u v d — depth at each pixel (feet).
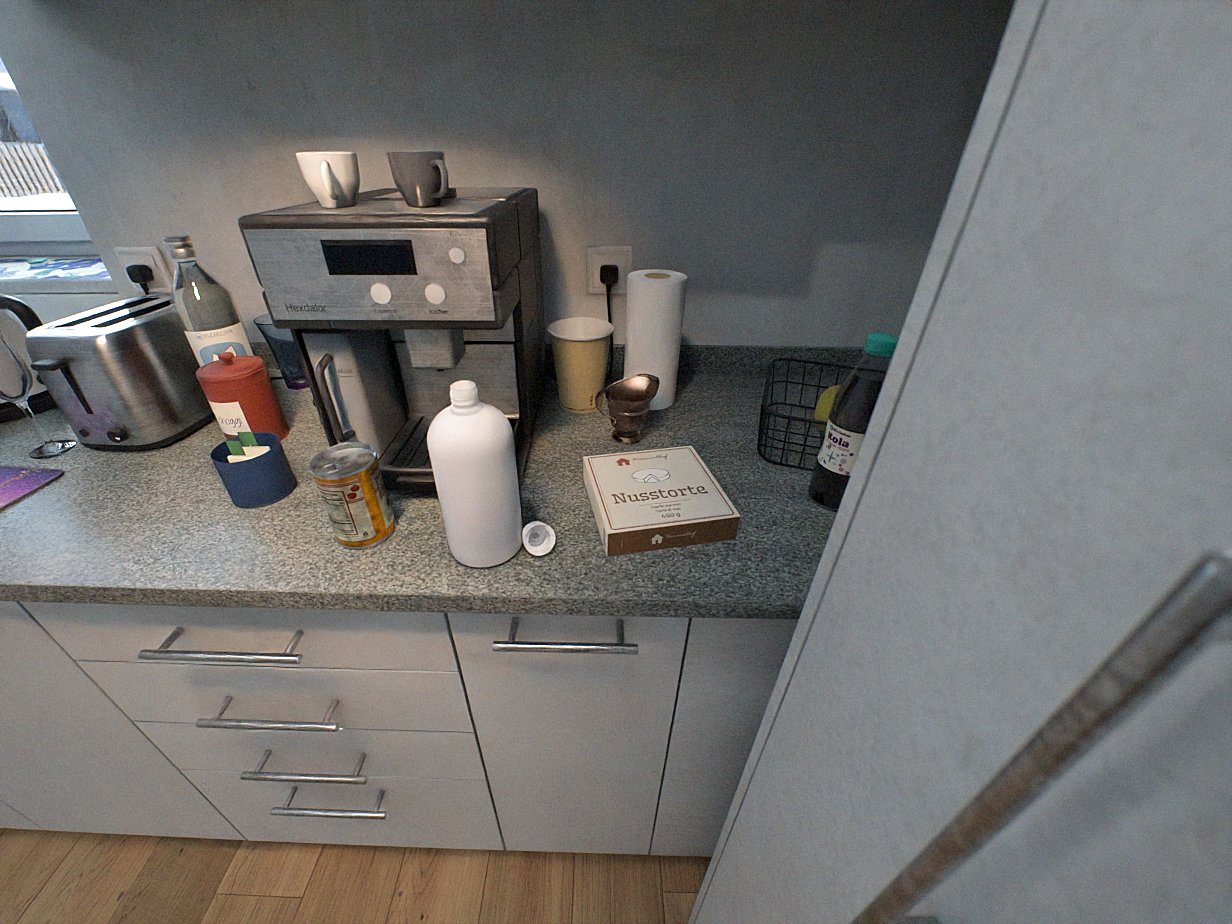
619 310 3.215
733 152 2.714
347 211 1.673
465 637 2.002
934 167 2.726
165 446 2.561
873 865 1.064
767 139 2.676
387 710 2.324
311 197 2.889
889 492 1.033
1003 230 0.742
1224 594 0.365
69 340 2.216
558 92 2.585
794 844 1.492
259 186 2.862
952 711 0.837
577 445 2.578
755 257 3.014
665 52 2.483
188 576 1.789
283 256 1.664
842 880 1.197
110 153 2.782
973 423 0.800
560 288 3.146
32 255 3.911
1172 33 0.515
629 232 2.954
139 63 2.551
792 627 1.918
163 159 2.795
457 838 3.156
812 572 1.808
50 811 3.128
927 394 0.915
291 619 1.969
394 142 2.727
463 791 2.777
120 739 2.562
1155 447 0.532
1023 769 0.534
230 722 2.181
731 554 1.889
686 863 3.451
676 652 2.022
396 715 2.347
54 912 3.196
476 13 2.416
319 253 1.656
